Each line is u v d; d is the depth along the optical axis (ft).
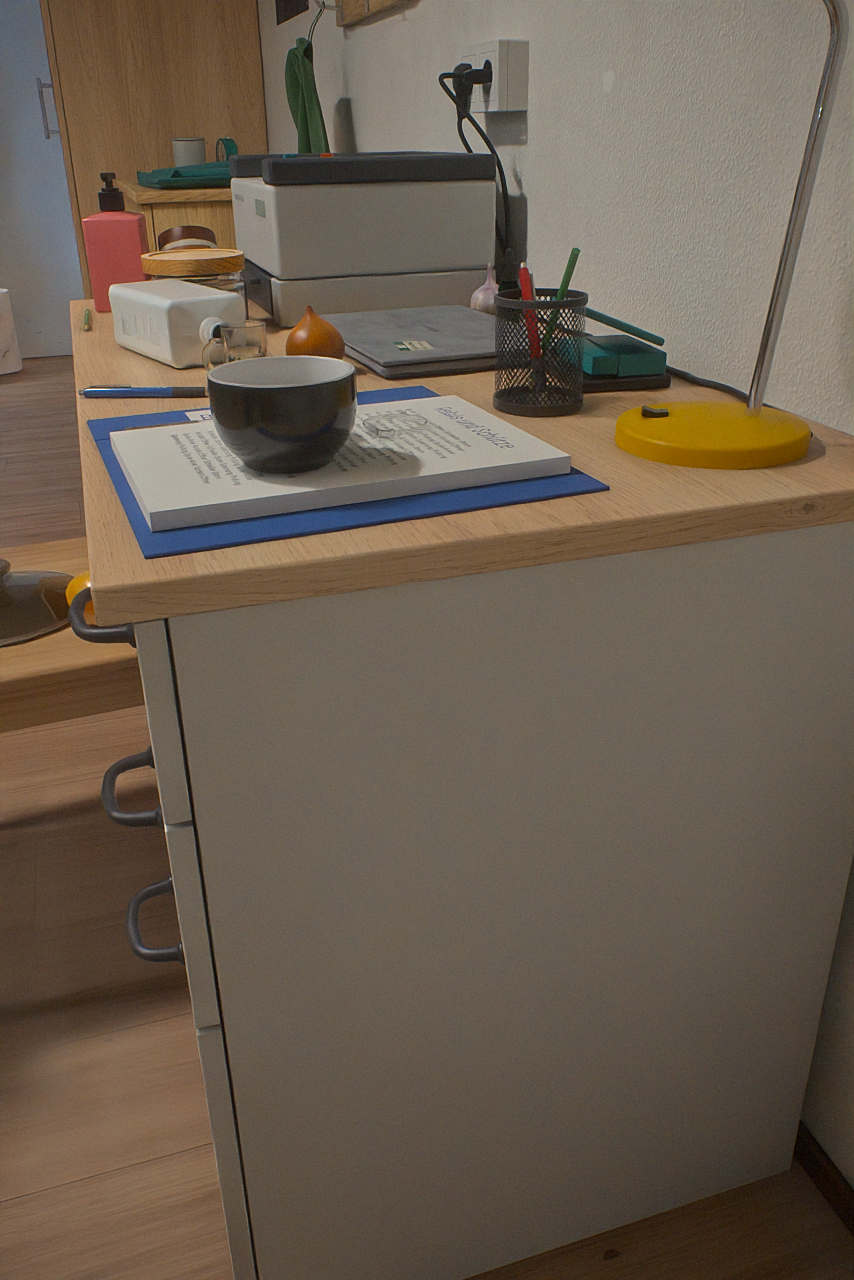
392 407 2.892
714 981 2.962
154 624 2.004
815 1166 3.415
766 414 2.698
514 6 4.373
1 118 15.128
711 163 3.212
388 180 4.318
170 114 9.551
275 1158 2.703
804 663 2.564
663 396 3.186
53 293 16.286
